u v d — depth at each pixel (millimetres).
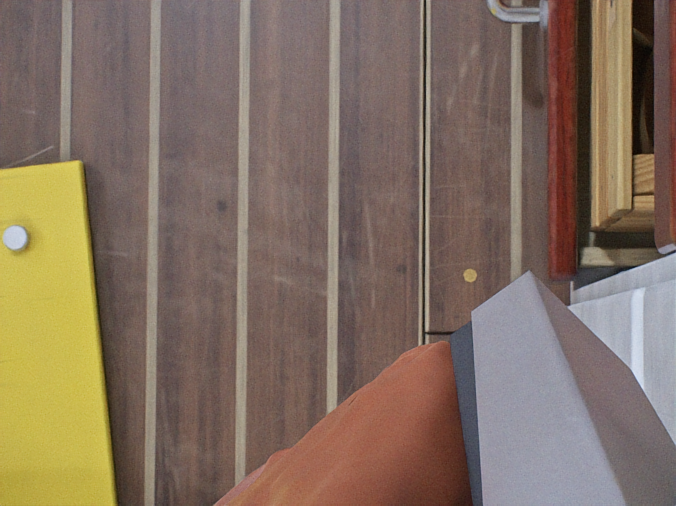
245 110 1227
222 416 1216
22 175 1220
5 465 1210
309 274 1218
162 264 1225
